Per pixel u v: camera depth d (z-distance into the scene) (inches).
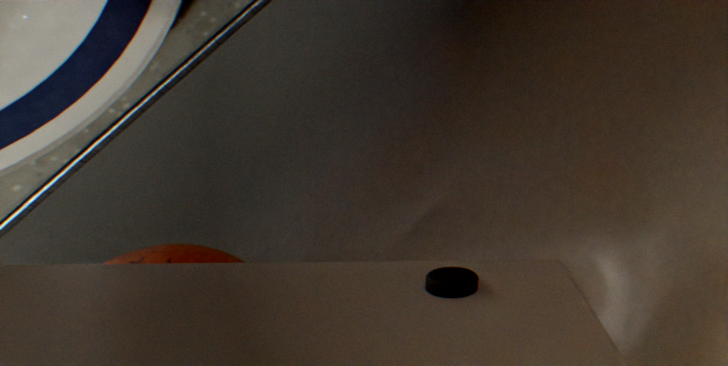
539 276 3.98
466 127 8.51
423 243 7.90
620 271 6.94
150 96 7.86
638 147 7.57
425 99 8.97
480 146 8.30
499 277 3.90
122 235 9.63
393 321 3.27
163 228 9.42
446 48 9.29
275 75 10.20
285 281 3.53
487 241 7.63
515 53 8.84
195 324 3.03
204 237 9.09
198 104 10.47
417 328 3.23
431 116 8.79
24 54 6.41
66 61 6.57
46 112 6.65
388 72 9.44
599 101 8.04
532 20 9.02
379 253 8.03
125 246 9.50
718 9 8.11
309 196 8.82
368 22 10.09
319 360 2.88
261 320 3.13
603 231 7.22
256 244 8.73
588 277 7.03
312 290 3.47
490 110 8.52
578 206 7.46
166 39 7.66
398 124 8.91
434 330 3.23
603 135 7.79
